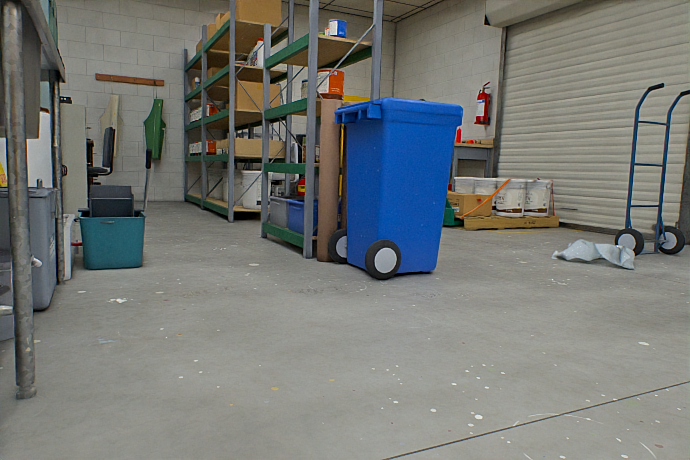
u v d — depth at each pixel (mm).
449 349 1514
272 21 4722
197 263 2703
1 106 1067
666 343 1638
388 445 973
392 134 2381
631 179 3423
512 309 1989
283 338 1562
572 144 5183
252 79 5275
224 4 7069
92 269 2453
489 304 2054
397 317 1828
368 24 8064
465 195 4803
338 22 2990
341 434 1008
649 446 1001
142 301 1926
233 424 1032
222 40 5283
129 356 1376
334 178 2816
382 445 972
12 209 1062
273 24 4730
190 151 6897
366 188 2549
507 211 5012
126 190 2825
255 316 1782
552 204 5266
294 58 3459
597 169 4919
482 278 2562
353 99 7595
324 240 2849
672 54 4288
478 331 1697
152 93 6799
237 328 1644
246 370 1308
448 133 2519
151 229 4025
